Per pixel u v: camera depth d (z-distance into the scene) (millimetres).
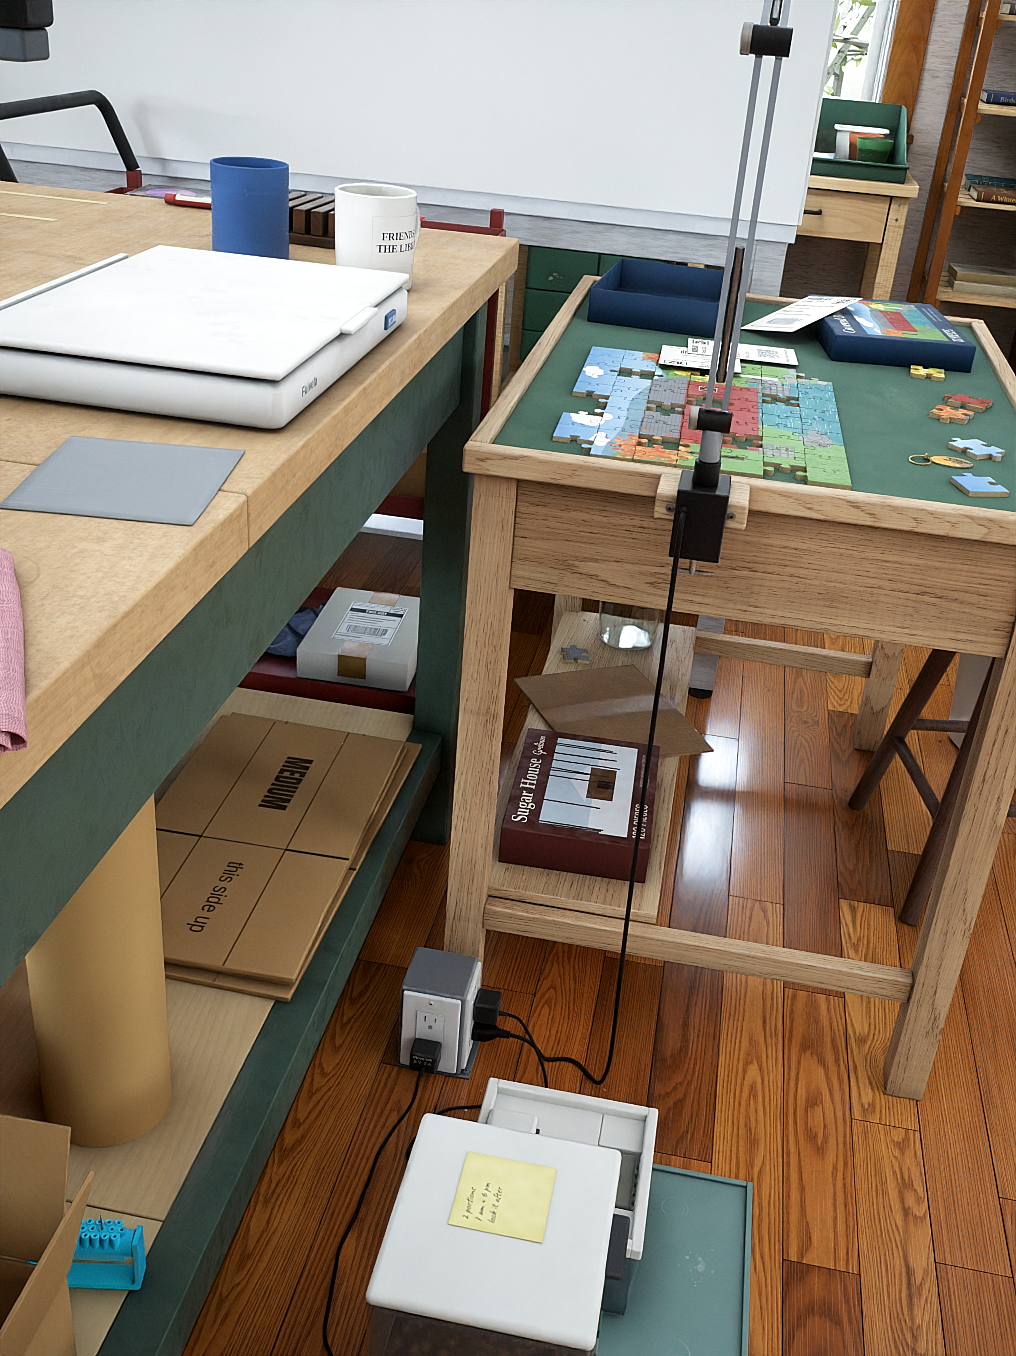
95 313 1041
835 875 2086
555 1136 1439
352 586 2898
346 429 1058
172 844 1652
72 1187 1221
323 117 2186
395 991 1777
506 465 1377
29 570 730
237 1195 1249
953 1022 1806
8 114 1915
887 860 2133
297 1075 1411
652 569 1419
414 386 1478
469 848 1619
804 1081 1688
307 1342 1321
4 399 987
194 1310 1168
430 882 1992
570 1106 1477
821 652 2381
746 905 2001
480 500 1412
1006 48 3619
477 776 1570
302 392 991
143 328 1012
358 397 1079
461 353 1709
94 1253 1110
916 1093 1666
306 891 1590
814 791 2300
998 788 1456
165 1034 1272
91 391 969
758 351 1847
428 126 2164
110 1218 1194
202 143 2239
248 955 1482
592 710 2089
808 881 2066
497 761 1587
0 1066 1343
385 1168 1517
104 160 2286
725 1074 1688
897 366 1844
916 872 1972
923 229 3814
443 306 1355
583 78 2092
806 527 1368
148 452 905
